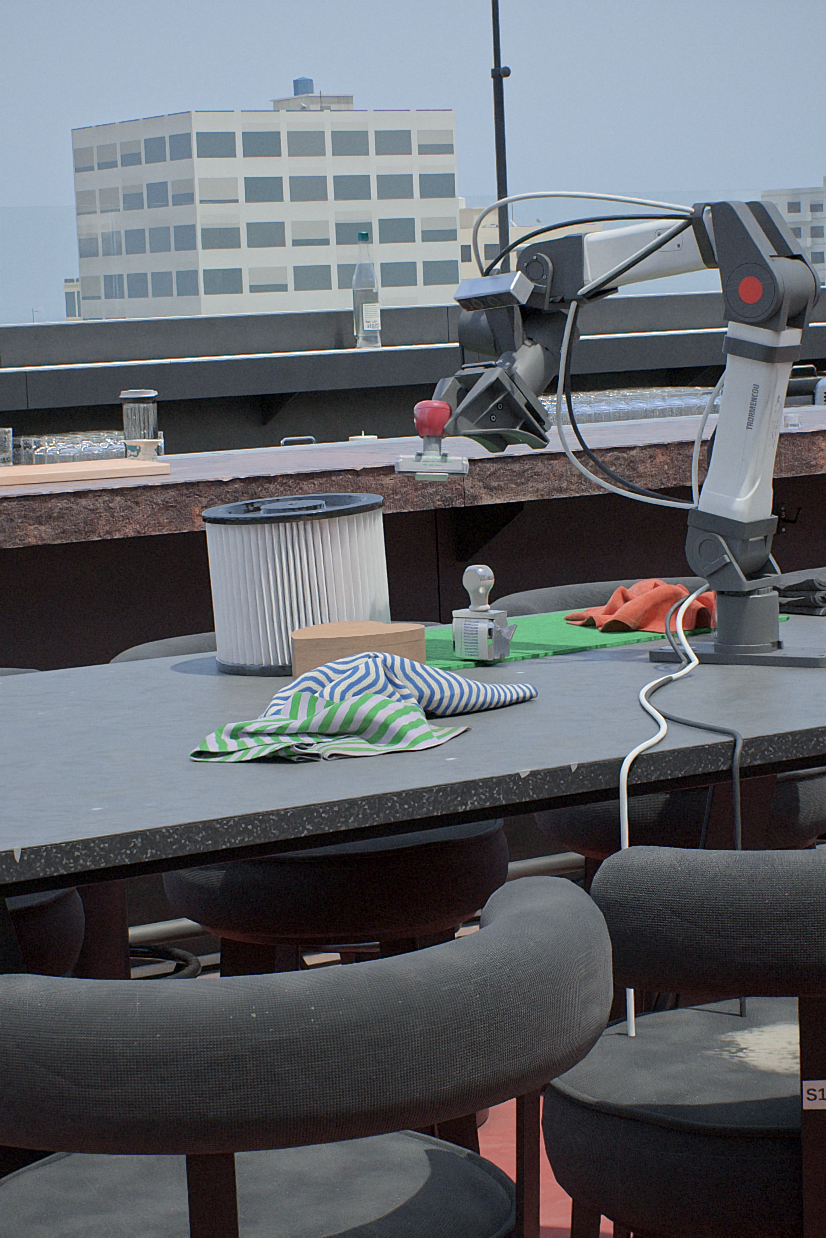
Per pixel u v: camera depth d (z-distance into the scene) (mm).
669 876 2108
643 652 3046
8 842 2127
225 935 3393
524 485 5308
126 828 2162
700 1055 2344
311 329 8091
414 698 2629
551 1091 2347
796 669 2866
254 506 3104
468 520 5525
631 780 2401
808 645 3045
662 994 5074
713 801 3470
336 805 2249
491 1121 4933
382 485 5144
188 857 2279
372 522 3003
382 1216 1965
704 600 3271
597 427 6090
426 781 2311
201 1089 1756
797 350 2897
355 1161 2095
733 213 2848
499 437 3029
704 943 2094
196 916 3376
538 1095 1949
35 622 5106
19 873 2108
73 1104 1768
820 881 2079
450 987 1809
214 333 7928
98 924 4629
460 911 3362
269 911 3303
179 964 4767
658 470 5469
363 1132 1788
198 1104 1757
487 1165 2119
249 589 2975
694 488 2999
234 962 3417
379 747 2471
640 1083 2268
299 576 2959
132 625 5209
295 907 3293
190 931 5131
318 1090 1766
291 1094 1762
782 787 3687
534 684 2840
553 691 2786
